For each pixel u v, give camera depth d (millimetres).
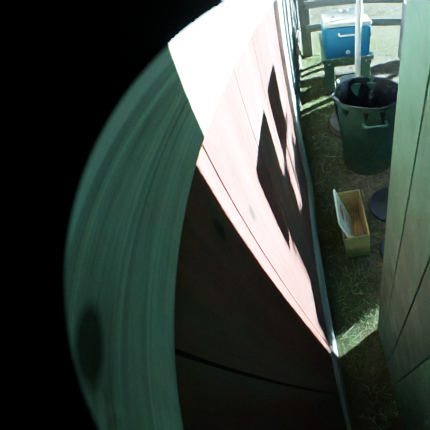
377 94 1534
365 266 1574
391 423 1274
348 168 1842
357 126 1428
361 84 1468
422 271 407
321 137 1963
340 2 1964
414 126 301
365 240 1458
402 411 1080
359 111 1311
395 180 455
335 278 1538
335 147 1916
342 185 1781
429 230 338
